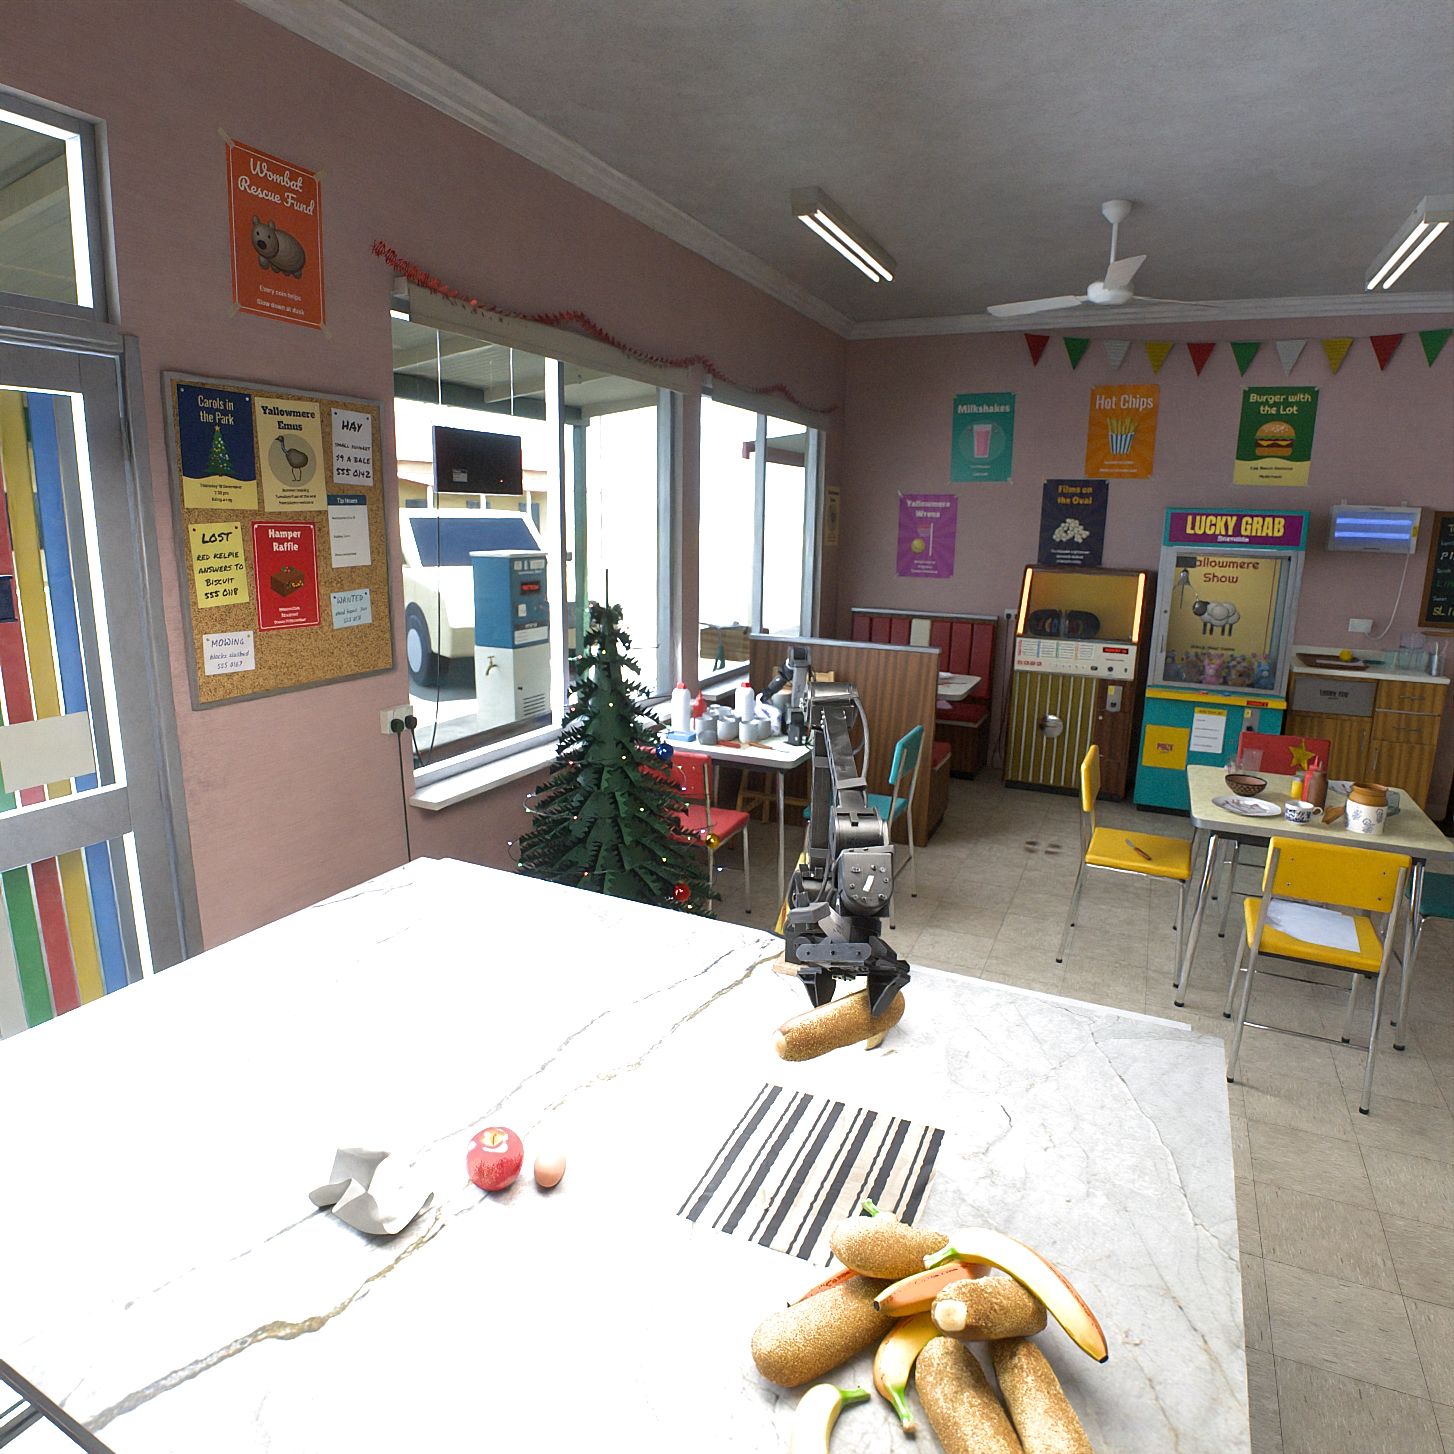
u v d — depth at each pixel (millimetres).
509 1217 1119
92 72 1882
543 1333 954
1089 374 5853
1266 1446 1664
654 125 3149
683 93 2898
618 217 3758
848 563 6790
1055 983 3466
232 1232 1075
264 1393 869
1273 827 3033
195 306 2172
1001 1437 793
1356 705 5106
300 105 2358
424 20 2446
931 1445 836
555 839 3085
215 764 2364
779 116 3060
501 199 3109
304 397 2476
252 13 2196
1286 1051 3006
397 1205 1092
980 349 6112
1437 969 3565
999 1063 1462
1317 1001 3328
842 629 6905
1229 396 5534
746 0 2344
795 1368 881
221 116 2164
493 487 3263
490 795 3415
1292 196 3614
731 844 4831
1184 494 5746
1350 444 5305
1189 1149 1254
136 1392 861
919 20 2421
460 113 2865
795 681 3969
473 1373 903
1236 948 3758
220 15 2122
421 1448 823
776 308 5309
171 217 2088
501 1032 1530
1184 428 5675
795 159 3440
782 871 3955
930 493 6436
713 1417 863
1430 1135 2563
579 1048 1489
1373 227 3928
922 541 6520
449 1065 1433
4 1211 1085
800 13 2403
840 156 3401
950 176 3572
